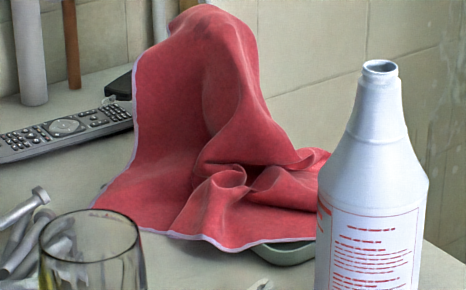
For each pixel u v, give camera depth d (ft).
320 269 2.643
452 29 5.340
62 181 3.368
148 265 2.940
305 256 2.929
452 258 2.957
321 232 2.595
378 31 5.022
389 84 2.415
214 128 3.194
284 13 4.624
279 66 4.729
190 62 3.215
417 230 2.545
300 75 4.828
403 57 5.200
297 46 4.747
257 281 2.867
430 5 5.171
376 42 5.043
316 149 3.288
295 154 3.170
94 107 3.858
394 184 2.462
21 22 3.705
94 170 3.432
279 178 3.102
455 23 5.336
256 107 3.101
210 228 2.931
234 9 4.448
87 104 3.881
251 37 3.291
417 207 2.504
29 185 3.347
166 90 3.267
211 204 2.976
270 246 3.010
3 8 3.809
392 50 5.133
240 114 3.076
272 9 4.574
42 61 3.811
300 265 2.935
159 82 3.254
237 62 3.113
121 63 4.213
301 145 5.011
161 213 3.176
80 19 4.020
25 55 3.765
